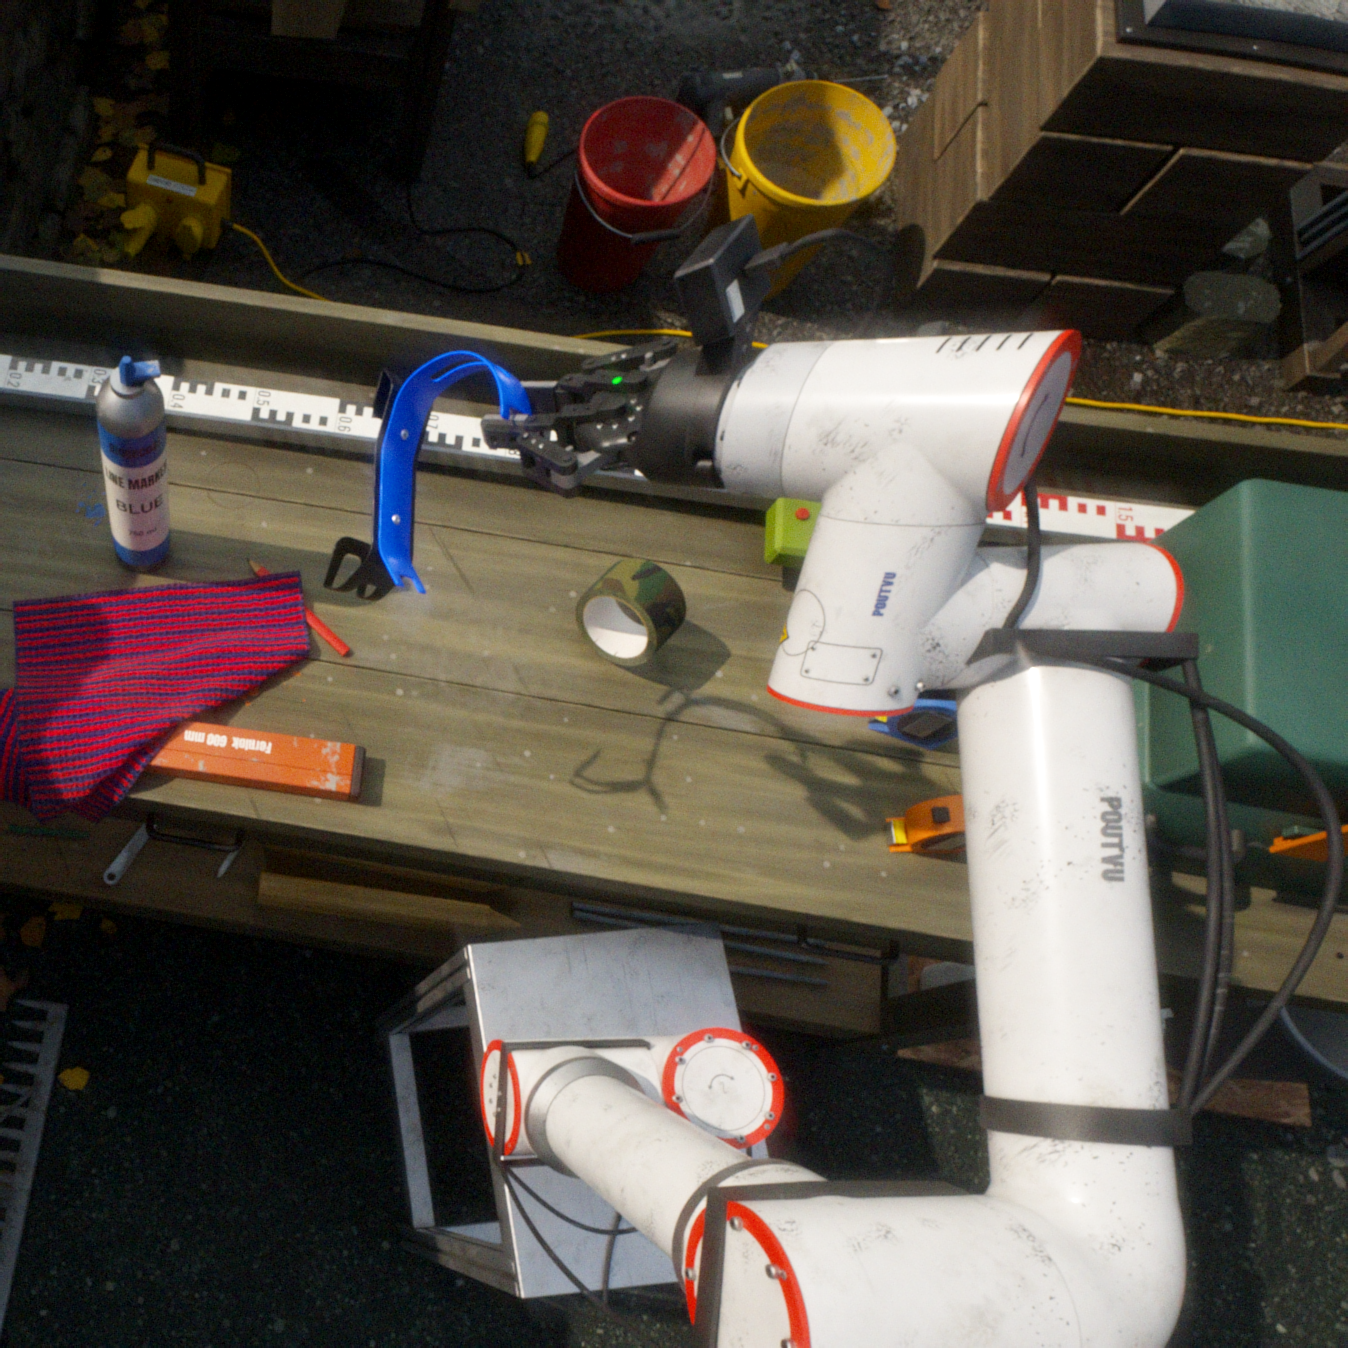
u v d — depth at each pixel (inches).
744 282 20.06
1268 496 33.33
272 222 87.36
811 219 76.06
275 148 89.34
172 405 43.65
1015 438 18.10
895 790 40.80
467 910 62.42
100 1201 67.67
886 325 84.67
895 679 21.07
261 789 40.82
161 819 46.94
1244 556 32.93
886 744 41.28
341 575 43.15
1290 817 34.54
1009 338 18.21
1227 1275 66.44
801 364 20.32
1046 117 69.92
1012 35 76.00
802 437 20.36
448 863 45.65
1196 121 68.68
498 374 25.57
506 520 43.83
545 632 42.50
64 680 41.26
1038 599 20.38
